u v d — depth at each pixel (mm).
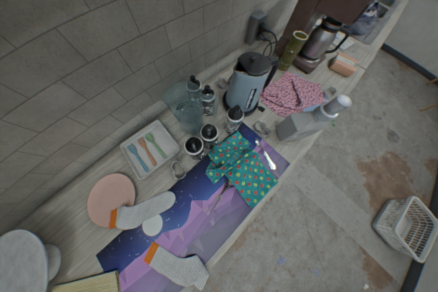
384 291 947
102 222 398
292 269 1040
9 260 283
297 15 529
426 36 1693
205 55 507
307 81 642
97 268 361
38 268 283
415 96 1789
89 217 414
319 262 1055
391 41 2054
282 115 567
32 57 198
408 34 1842
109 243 385
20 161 288
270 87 595
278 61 419
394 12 1021
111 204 428
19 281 267
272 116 567
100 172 472
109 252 376
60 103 278
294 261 1062
